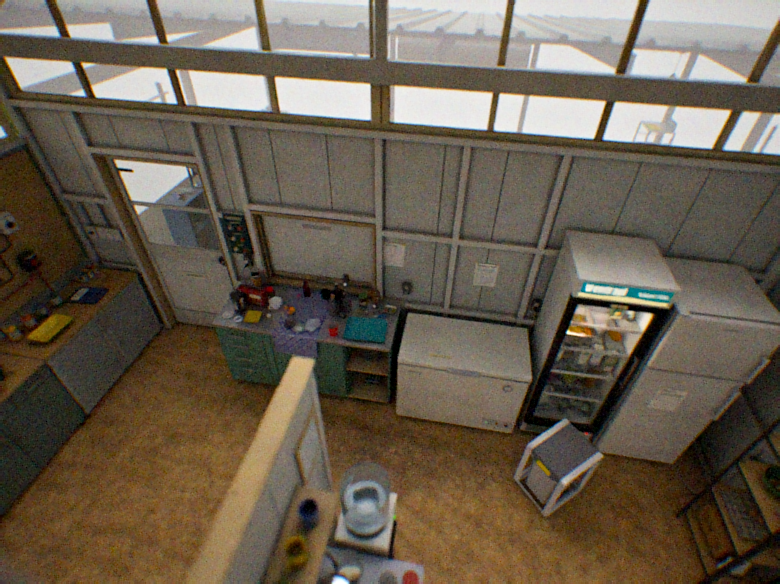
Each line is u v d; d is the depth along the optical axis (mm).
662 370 2984
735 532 2775
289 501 1829
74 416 3706
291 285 4044
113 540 3140
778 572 2839
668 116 6842
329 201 3444
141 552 3084
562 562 3104
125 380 4254
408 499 3423
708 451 3695
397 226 3486
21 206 3505
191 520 3260
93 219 4013
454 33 2882
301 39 3253
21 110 3391
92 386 3868
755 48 2520
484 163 3024
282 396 1733
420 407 3840
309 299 3933
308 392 1904
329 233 3702
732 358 2799
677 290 2638
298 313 3784
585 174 2952
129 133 3358
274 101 2998
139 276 4417
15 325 3649
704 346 2775
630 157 2779
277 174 3367
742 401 3299
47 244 3773
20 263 3557
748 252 3114
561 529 3278
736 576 2914
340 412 4032
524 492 3491
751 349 2726
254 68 2822
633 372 3190
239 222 3653
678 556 3154
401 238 3555
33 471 3382
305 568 1650
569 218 3183
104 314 3893
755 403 3229
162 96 8299
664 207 3006
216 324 3655
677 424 3312
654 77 2487
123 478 3495
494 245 3387
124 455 3648
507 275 3613
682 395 3098
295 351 3662
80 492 3400
